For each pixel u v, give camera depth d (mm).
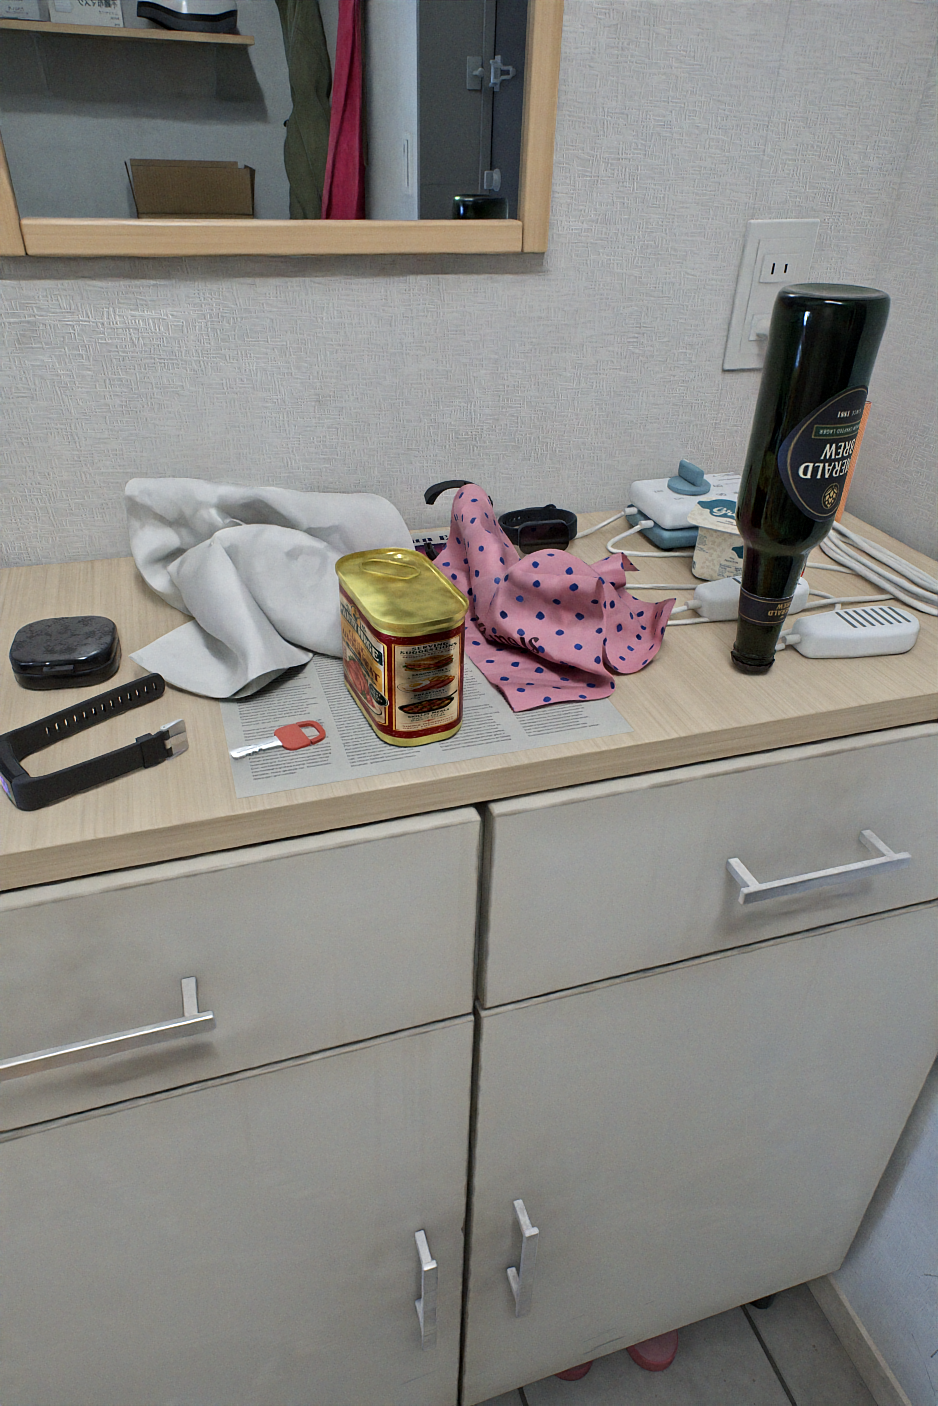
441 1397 921
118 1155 587
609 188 738
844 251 828
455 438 806
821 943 710
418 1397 905
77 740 540
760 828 616
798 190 786
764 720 578
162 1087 568
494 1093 680
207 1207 644
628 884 604
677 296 801
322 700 583
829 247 822
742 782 586
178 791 502
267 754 532
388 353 751
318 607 619
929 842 684
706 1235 919
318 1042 591
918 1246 996
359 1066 616
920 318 809
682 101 722
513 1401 1090
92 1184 593
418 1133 677
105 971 505
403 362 758
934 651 658
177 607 679
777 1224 957
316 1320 769
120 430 719
